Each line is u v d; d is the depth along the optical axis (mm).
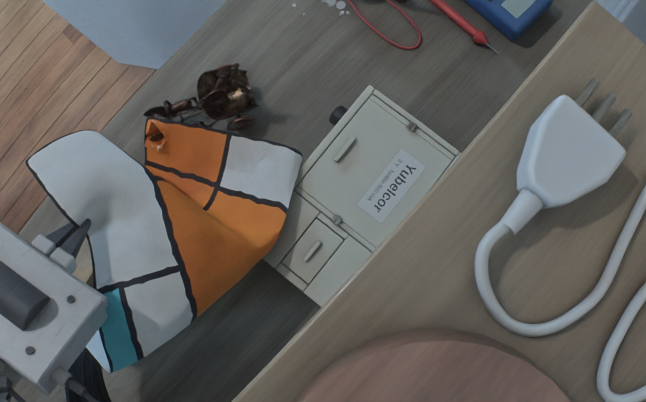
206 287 389
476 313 178
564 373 172
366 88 461
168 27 1023
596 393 170
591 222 179
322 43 521
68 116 1376
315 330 181
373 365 158
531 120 186
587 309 170
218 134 474
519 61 503
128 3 925
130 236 377
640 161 180
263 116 515
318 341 181
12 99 1403
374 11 521
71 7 993
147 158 491
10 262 312
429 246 182
